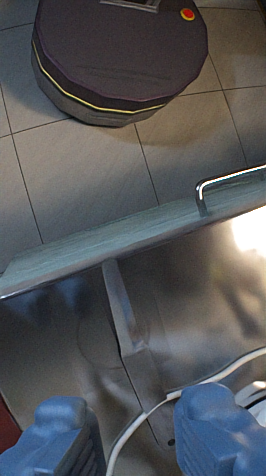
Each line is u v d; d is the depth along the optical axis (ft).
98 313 0.731
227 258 0.833
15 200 3.271
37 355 0.688
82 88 2.658
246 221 0.851
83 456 0.285
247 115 4.154
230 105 4.069
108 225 2.733
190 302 0.802
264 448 0.234
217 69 4.009
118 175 3.613
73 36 2.581
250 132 4.167
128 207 3.653
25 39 3.231
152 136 3.730
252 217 0.857
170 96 2.903
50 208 3.389
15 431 1.730
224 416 0.303
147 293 0.767
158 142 3.754
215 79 3.997
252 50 4.207
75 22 2.580
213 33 3.999
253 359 0.870
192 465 0.292
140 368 0.747
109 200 3.586
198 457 0.266
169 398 0.772
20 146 3.273
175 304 0.790
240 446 0.237
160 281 0.777
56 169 3.400
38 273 1.109
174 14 2.887
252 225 0.857
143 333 0.765
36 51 2.763
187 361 0.803
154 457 0.780
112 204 3.597
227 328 0.838
